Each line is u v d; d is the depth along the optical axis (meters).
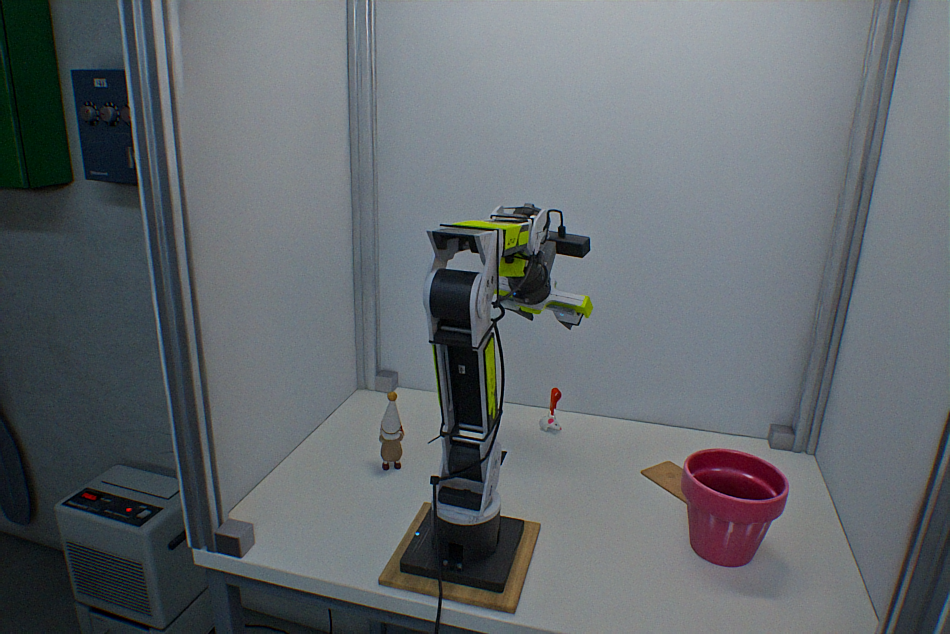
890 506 0.846
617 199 1.215
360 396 1.408
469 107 1.232
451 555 0.897
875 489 0.906
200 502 0.896
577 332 1.315
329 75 1.162
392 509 1.036
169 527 1.682
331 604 0.906
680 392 1.298
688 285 1.230
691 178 1.171
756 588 0.887
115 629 1.763
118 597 1.710
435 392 1.438
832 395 1.161
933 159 0.834
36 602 2.015
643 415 1.333
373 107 1.264
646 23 1.112
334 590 0.882
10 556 2.206
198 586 1.824
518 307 1.137
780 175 1.131
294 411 1.182
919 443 0.784
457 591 0.853
